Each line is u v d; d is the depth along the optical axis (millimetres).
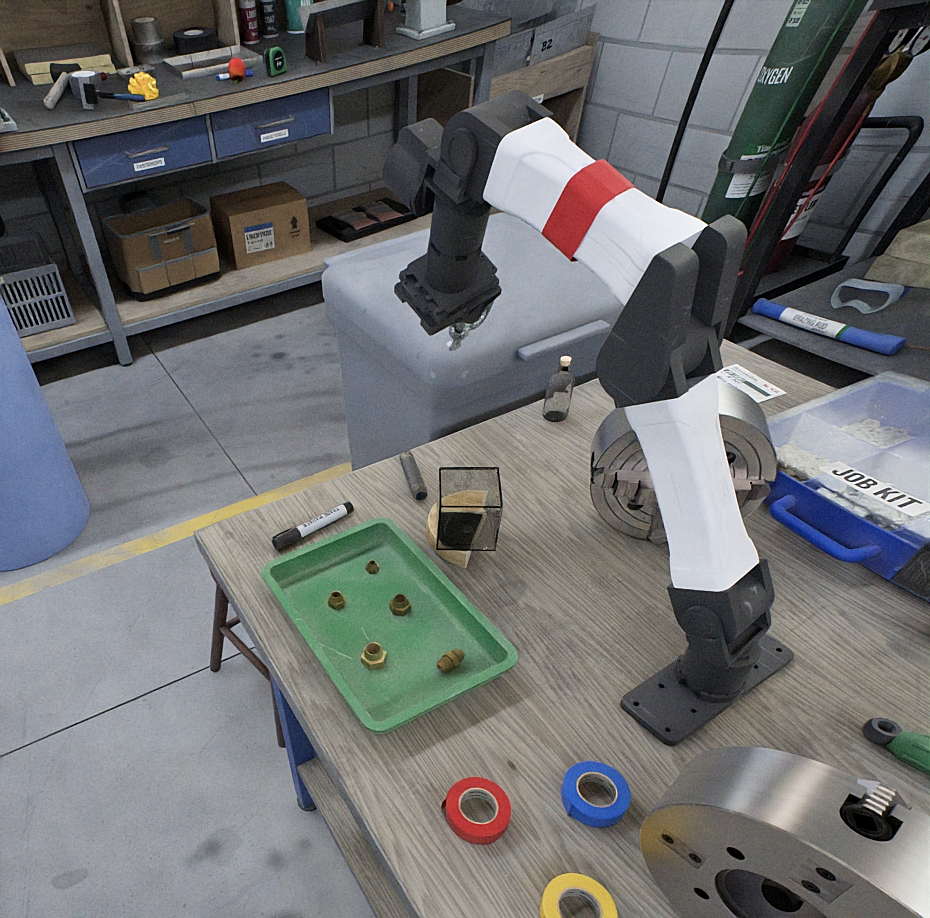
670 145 3281
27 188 3069
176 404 2774
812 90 2585
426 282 807
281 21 3094
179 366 2972
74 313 2970
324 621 890
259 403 2737
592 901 636
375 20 2709
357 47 2790
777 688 782
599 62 3473
